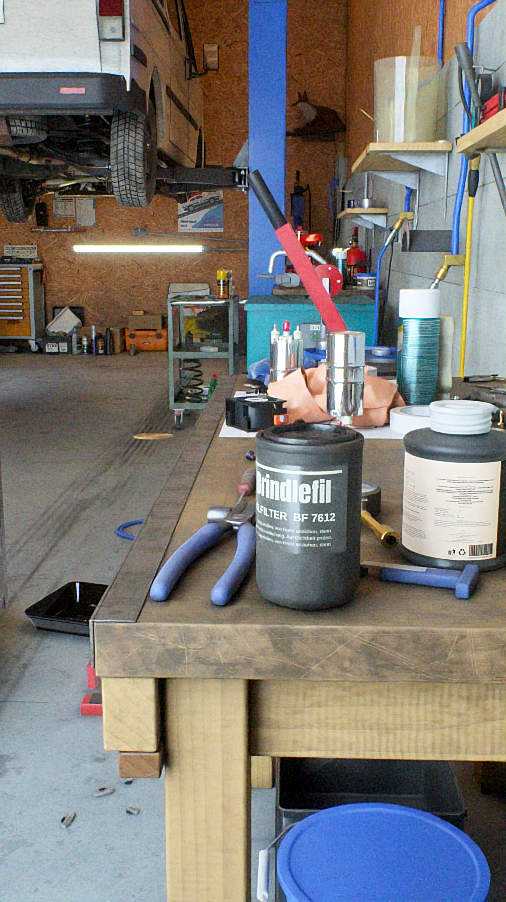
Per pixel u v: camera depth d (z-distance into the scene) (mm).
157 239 10547
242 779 689
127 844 1808
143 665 652
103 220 10527
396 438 1277
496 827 1863
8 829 1854
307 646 645
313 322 3943
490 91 2130
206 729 682
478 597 695
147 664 652
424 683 690
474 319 2443
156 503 945
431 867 1340
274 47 6610
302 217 9683
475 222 2445
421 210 3463
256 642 646
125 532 3798
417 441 748
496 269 2190
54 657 2635
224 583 680
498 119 1241
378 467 1108
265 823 1875
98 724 2264
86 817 1894
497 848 1798
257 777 1988
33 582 3228
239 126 10268
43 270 10245
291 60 10111
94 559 3468
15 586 3189
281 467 643
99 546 3619
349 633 642
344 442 645
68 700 2384
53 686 2461
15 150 6040
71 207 10509
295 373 1398
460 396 1644
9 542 3667
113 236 10558
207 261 10575
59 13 4897
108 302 10710
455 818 1523
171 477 1053
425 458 742
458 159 2703
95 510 4117
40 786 2003
